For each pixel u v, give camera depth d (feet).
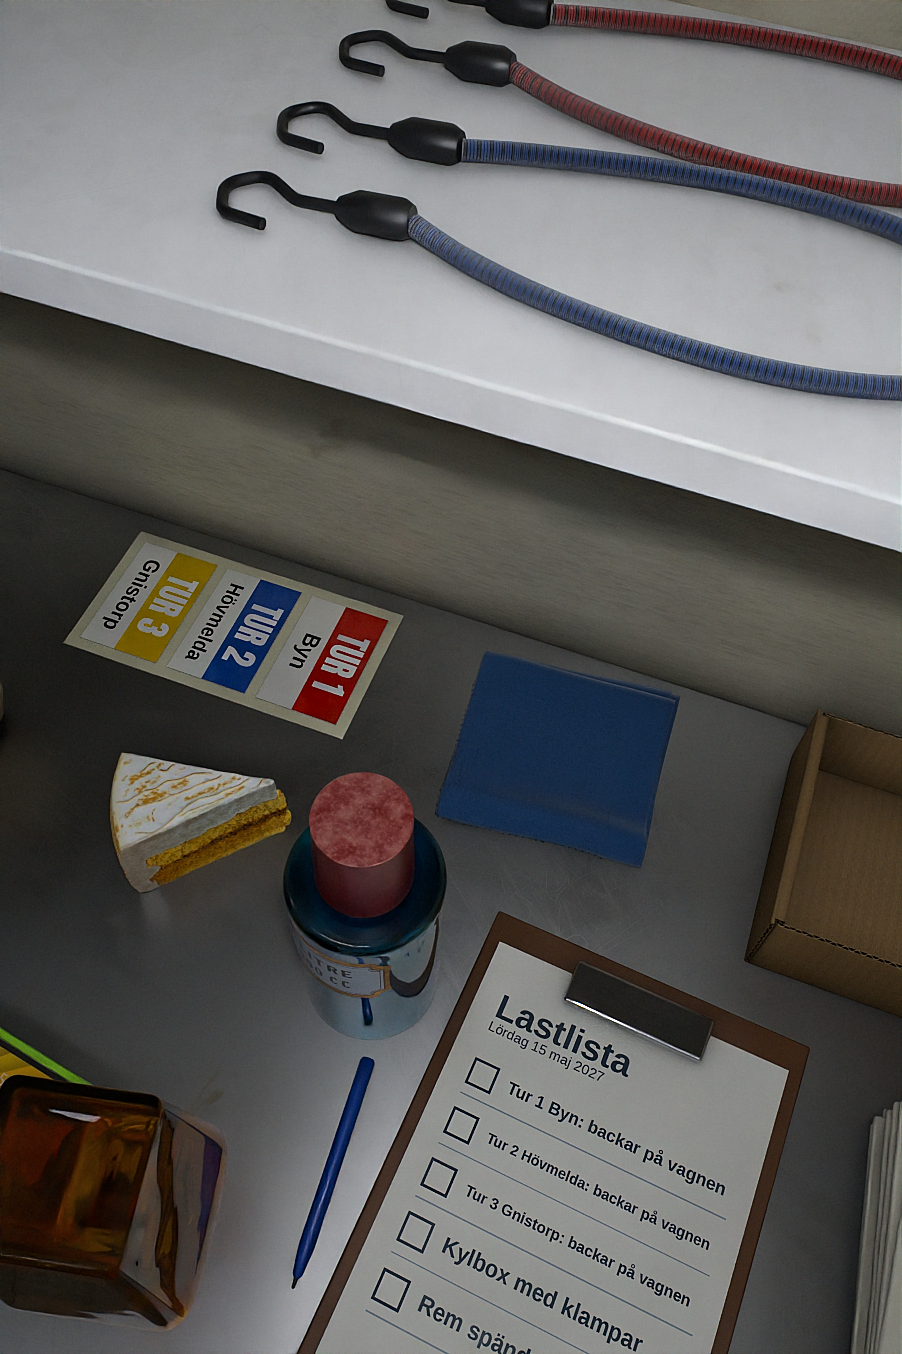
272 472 2.959
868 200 1.368
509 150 1.376
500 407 1.201
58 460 3.272
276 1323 2.175
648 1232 2.269
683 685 3.053
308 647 3.051
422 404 1.238
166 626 3.075
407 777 2.846
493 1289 2.204
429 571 3.056
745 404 1.177
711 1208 2.298
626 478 2.521
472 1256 2.235
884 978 2.415
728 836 2.783
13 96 1.452
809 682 2.854
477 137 1.434
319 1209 2.259
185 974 2.548
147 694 2.958
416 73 1.514
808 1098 2.441
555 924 2.642
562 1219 2.278
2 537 3.236
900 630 2.591
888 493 1.114
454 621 3.122
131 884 2.590
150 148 1.398
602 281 1.282
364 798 1.912
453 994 2.542
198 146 1.404
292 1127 2.374
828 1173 2.357
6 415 3.187
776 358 1.219
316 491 2.956
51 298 1.318
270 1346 2.153
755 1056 2.471
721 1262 2.244
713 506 2.493
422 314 1.240
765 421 1.164
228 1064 2.441
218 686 2.975
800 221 1.357
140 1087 2.409
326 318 1.231
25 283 1.314
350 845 1.863
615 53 1.559
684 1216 2.288
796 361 1.217
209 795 2.517
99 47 1.525
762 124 1.472
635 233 1.334
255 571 3.193
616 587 2.830
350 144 1.417
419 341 1.215
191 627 3.076
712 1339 2.169
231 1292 2.201
